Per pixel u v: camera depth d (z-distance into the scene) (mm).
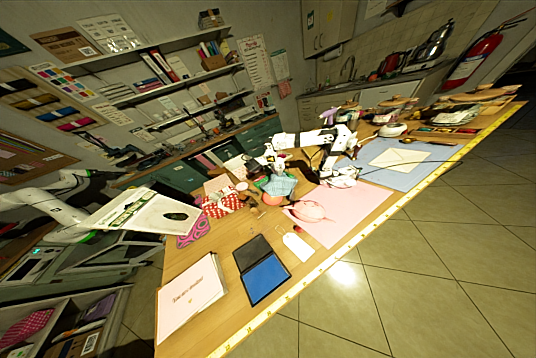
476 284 618
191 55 1285
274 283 244
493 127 396
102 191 1669
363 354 564
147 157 1317
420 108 624
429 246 773
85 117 1166
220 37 1280
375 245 856
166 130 1589
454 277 655
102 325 903
